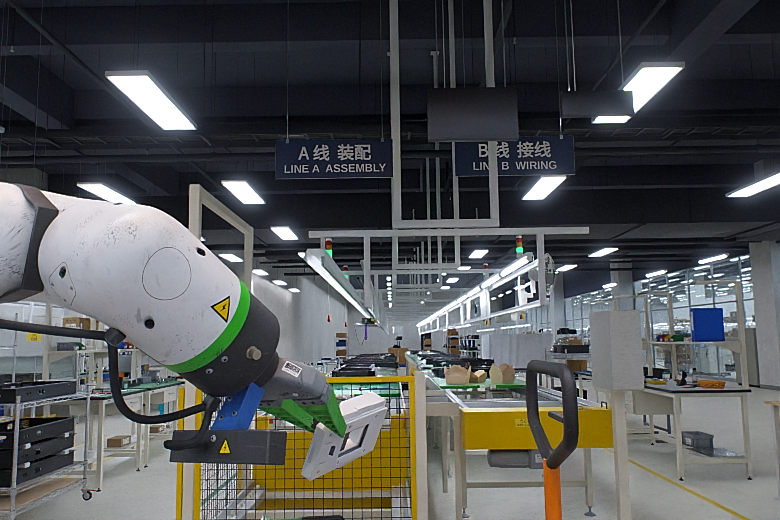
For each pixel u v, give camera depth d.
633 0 8.206
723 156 13.676
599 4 8.203
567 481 4.759
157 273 0.524
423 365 11.205
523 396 6.964
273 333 0.630
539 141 5.055
